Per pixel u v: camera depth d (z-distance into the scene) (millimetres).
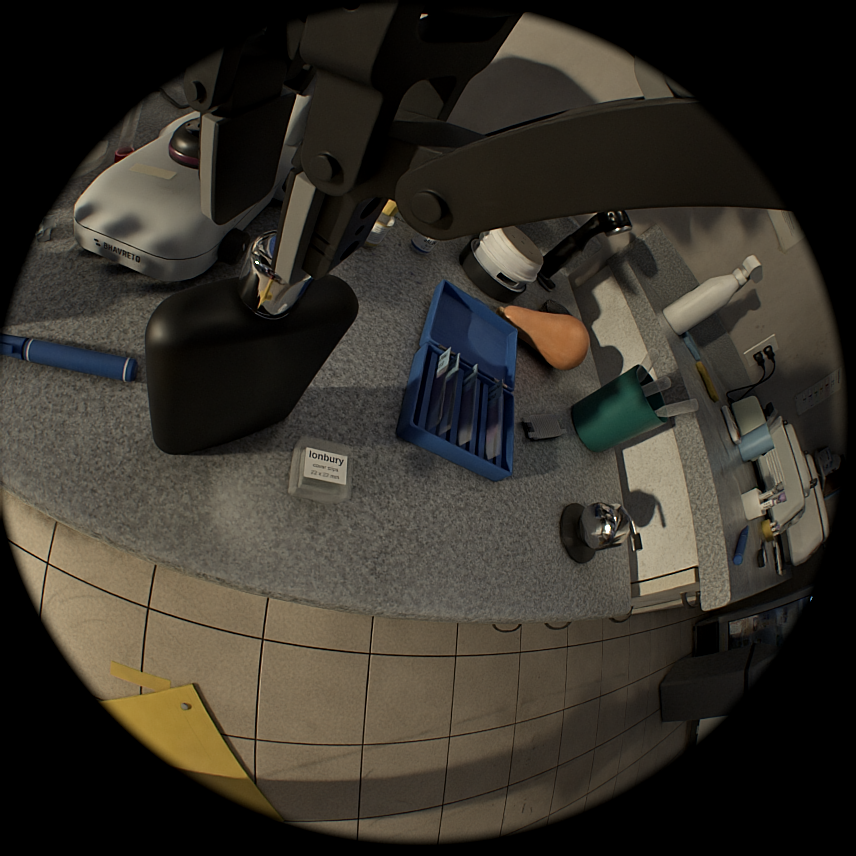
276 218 303
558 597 301
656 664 1611
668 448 442
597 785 1005
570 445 408
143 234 174
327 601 201
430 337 316
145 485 165
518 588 280
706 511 357
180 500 175
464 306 379
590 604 321
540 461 363
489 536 287
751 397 711
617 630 1518
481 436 306
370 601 213
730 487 434
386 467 262
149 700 511
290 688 740
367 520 236
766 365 802
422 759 794
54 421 139
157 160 184
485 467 295
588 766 1045
